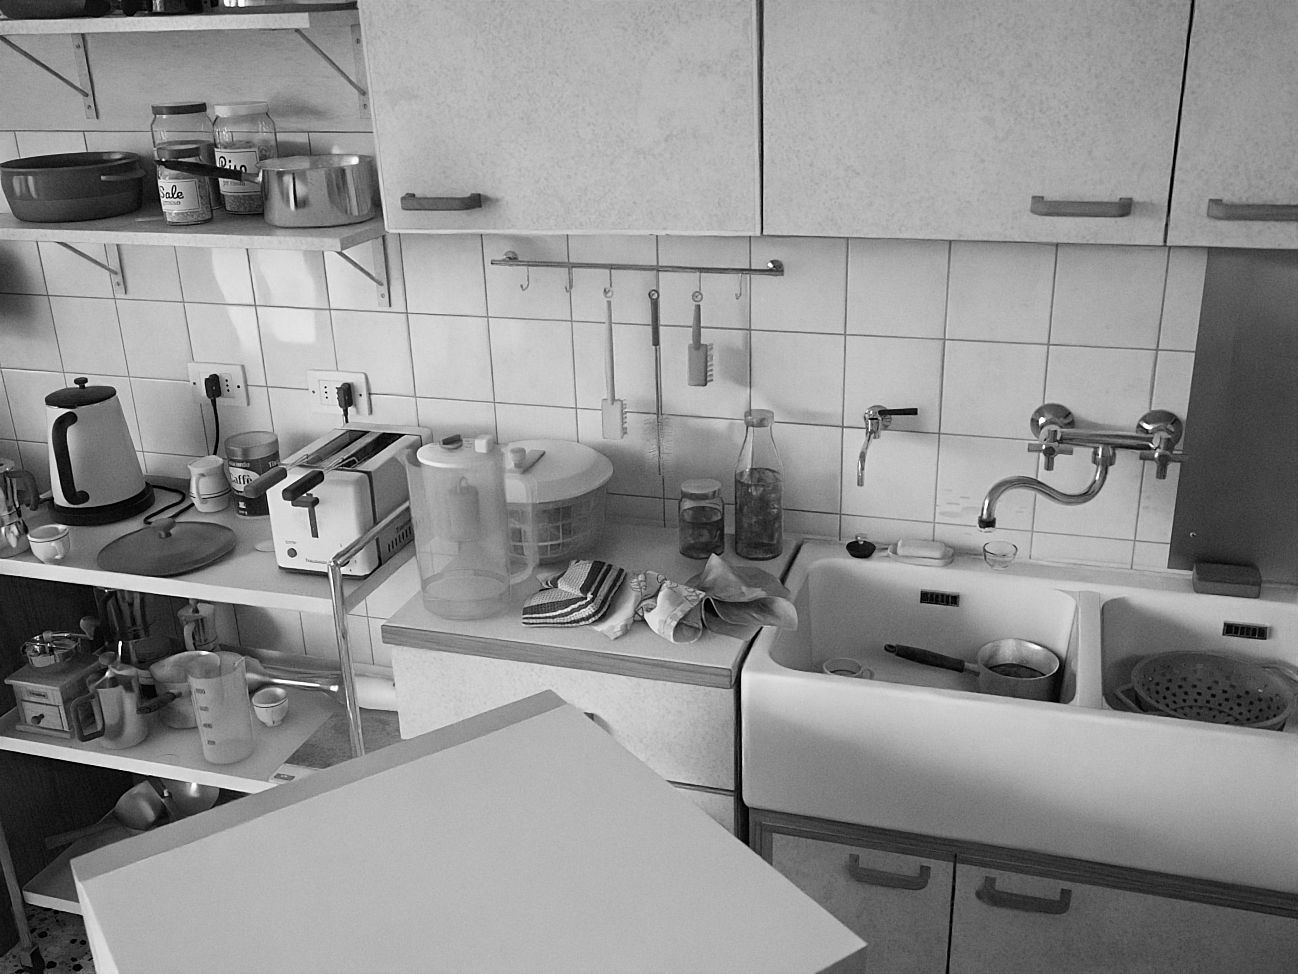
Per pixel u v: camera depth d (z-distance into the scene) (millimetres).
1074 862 1706
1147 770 1607
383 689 2302
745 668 1743
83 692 2314
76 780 2643
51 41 2231
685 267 1988
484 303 2154
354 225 1983
